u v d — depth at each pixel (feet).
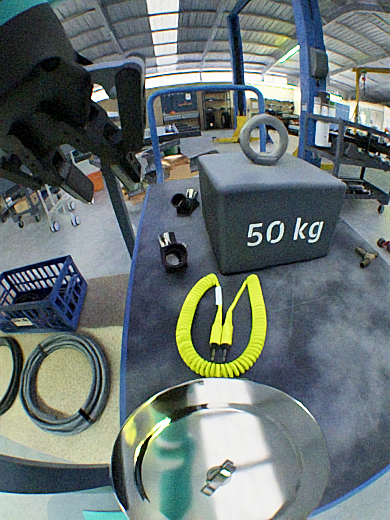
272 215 0.897
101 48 10.757
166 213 1.724
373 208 5.779
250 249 1.011
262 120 0.869
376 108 18.297
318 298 0.942
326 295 0.949
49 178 0.375
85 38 8.093
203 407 0.428
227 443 0.352
